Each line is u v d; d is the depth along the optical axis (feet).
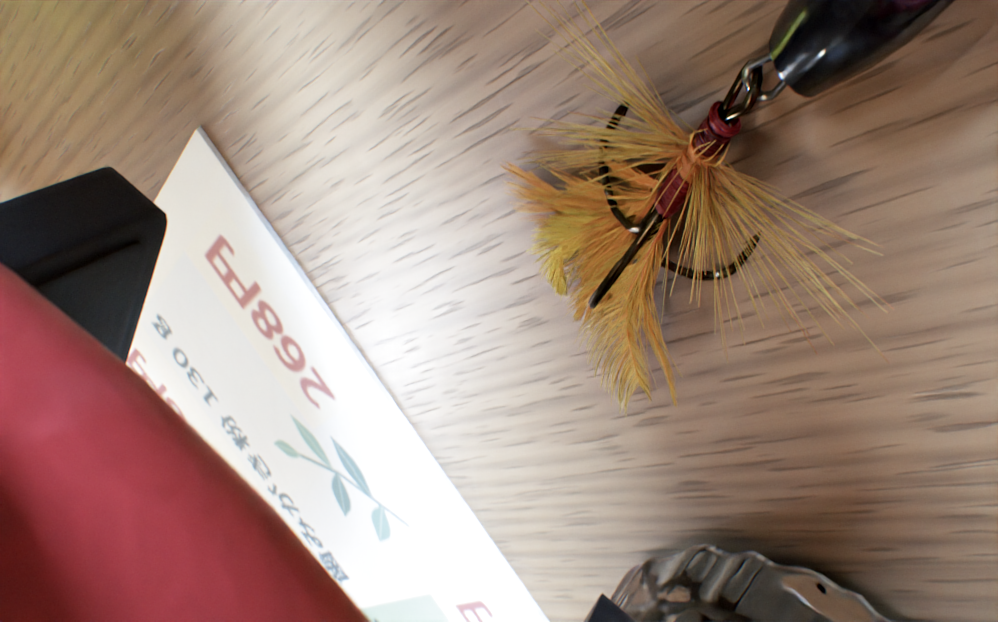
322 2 0.495
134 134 0.690
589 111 0.424
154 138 0.675
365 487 0.739
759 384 0.443
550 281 0.496
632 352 0.451
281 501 0.856
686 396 0.477
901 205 0.356
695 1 0.365
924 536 0.428
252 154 0.608
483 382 0.578
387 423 0.668
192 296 0.757
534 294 0.508
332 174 0.566
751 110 0.374
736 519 0.500
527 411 0.565
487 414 0.593
